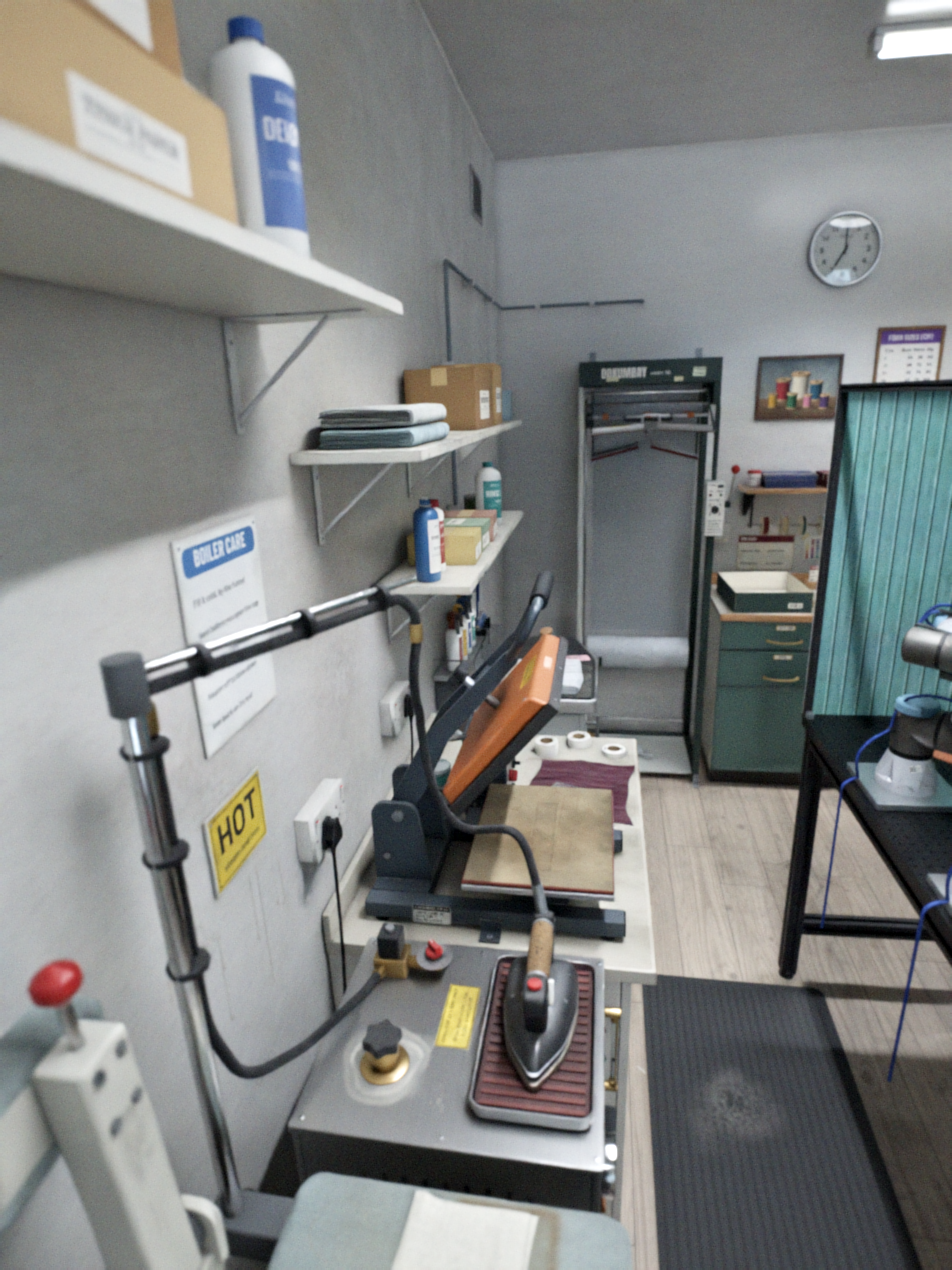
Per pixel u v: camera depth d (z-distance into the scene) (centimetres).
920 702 158.6
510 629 393.6
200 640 92.3
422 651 211.6
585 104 264.8
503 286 341.5
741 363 334.4
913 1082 192.6
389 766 180.0
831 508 187.8
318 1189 85.9
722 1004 220.1
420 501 160.3
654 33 213.2
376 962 119.0
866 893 266.7
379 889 144.7
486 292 313.6
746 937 247.8
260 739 110.7
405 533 190.9
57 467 68.1
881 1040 205.8
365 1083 100.9
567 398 352.2
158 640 84.5
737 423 342.6
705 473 352.0
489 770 124.8
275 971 117.1
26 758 65.0
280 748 117.8
